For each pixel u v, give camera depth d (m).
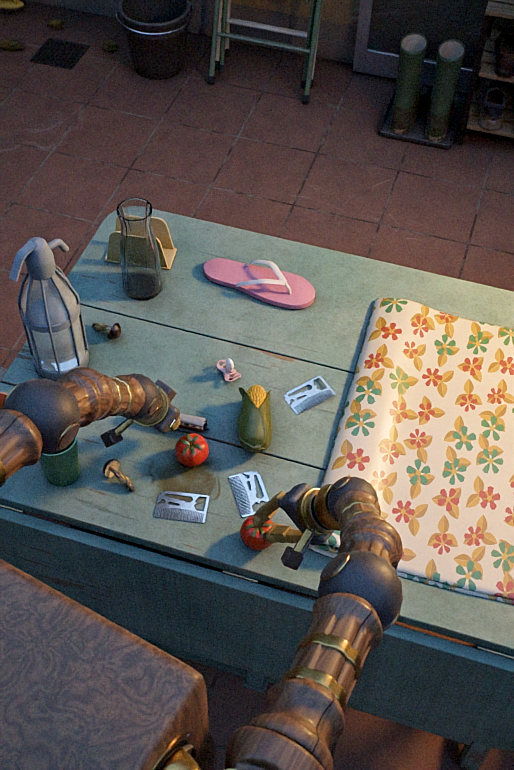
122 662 0.831
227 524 1.582
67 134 3.446
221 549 1.552
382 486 1.623
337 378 1.785
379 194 3.270
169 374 1.783
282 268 1.970
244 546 1.557
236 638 1.682
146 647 0.843
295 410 1.734
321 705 0.888
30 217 3.161
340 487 1.324
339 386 1.773
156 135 3.453
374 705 1.717
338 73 3.725
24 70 3.695
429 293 1.933
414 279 1.958
